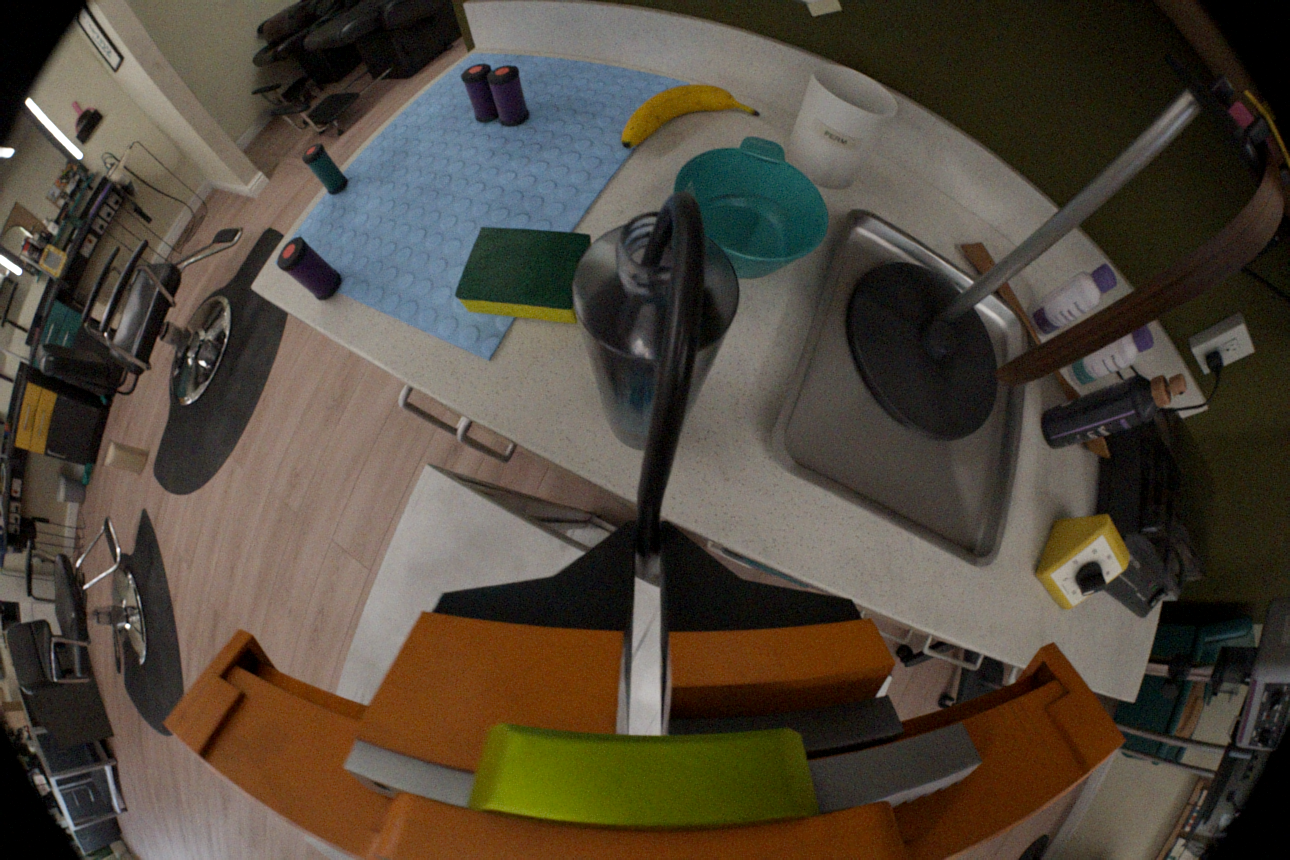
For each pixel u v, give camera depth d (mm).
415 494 265
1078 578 236
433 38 1590
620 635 62
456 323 322
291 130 1634
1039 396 323
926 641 549
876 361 306
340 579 1085
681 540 108
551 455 302
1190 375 249
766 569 601
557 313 304
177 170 1192
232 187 1445
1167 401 157
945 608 277
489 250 302
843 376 316
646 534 112
